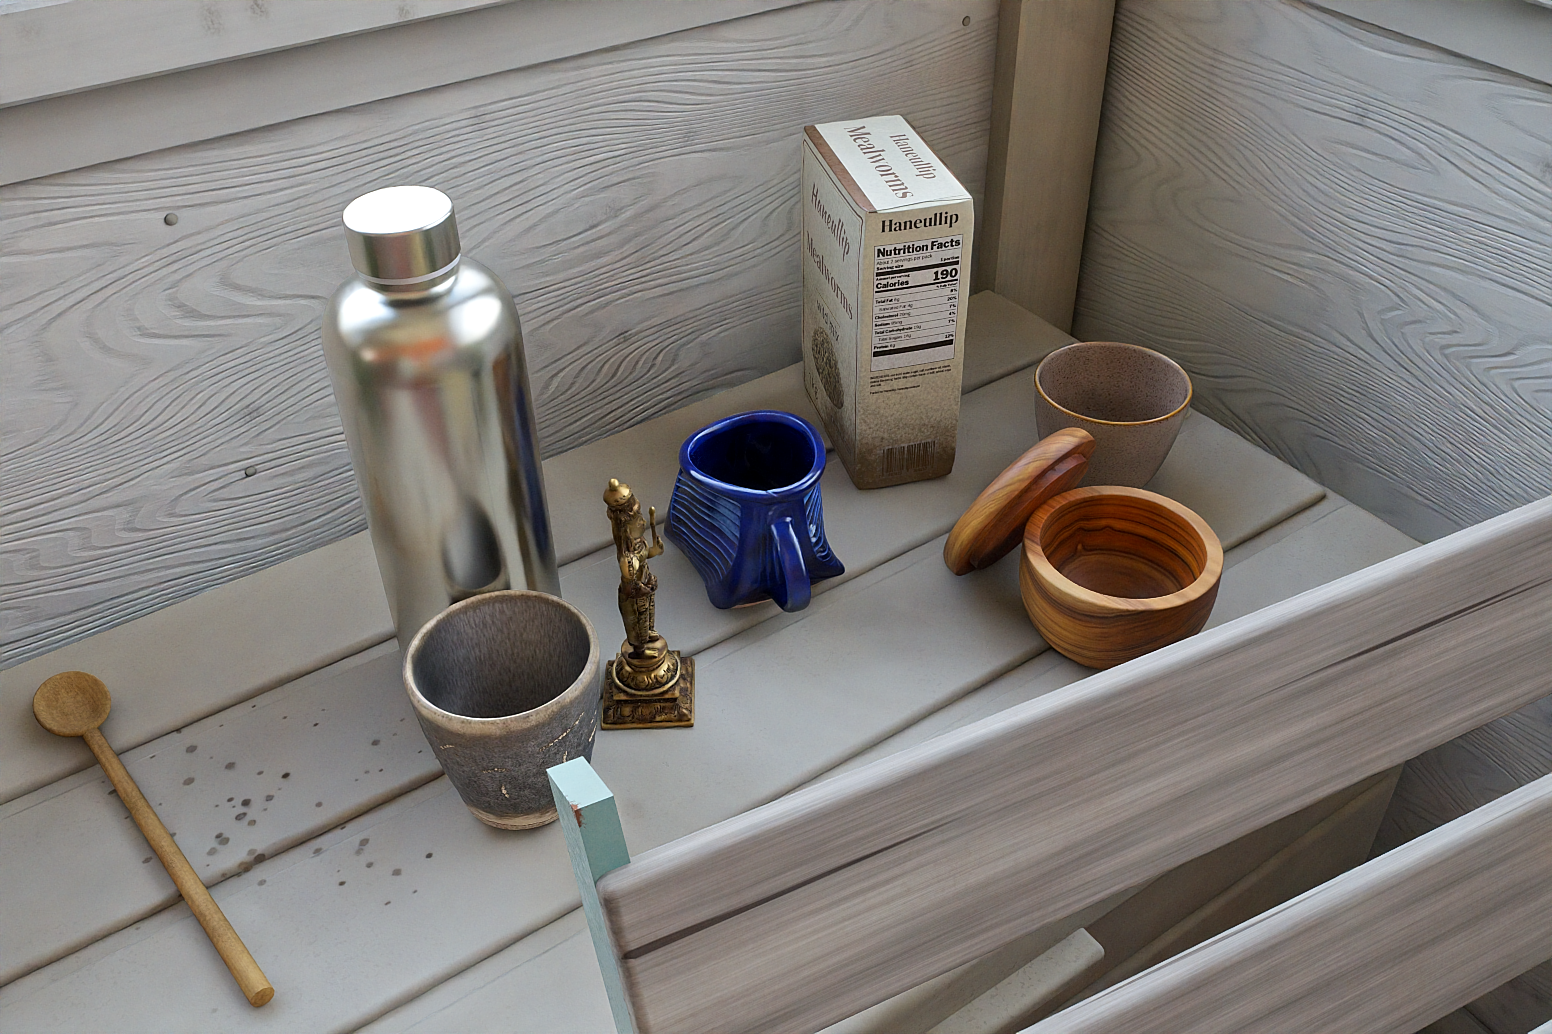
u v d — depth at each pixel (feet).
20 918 2.009
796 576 2.324
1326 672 1.081
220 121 2.389
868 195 2.436
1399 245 2.876
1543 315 2.657
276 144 2.486
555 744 1.959
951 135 3.337
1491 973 1.235
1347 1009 1.168
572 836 0.915
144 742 2.295
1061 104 3.364
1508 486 2.853
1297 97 2.966
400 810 2.177
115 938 2.002
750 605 2.499
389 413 1.883
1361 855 2.881
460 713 2.135
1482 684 1.155
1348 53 2.822
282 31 2.295
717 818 2.129
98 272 2.438
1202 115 3.207
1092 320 3.790
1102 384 2.797
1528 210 2.610
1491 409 2.825
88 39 2.148
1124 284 3.631
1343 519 2.668
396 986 1.910
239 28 2.257
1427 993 1.205
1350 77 2.838
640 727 2.273
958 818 0.968
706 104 2.923
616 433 2.945
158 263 2.485
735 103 2.960
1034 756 0.984
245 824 2.137
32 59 2.121
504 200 2.788
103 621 2.806
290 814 2.150
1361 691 1.100
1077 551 2.480
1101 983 2.413
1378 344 3.008
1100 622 2.222
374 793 2.180
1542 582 1.160
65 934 1.986
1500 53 2.525
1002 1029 2.018
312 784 2.197
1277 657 1.057
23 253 2.355
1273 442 3.372
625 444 2.910
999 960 2.016
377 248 1.797
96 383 2.540
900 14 3.068
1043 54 3.247
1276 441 3.363
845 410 2.726
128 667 2.413
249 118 2.413
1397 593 1.095
